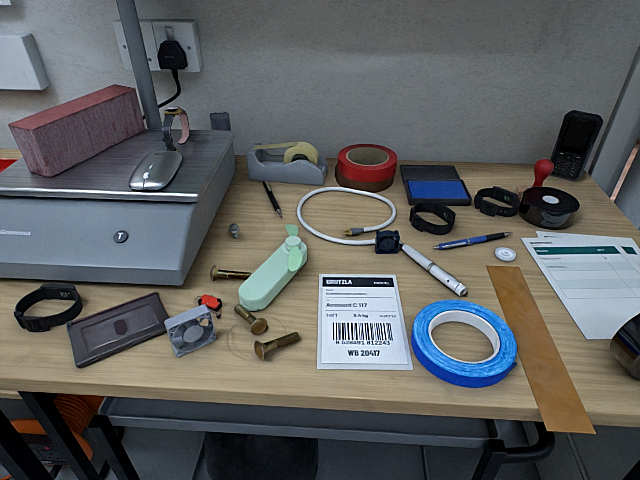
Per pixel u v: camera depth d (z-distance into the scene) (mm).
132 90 742
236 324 556
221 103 903
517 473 1288
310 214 760
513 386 483
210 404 722
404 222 740
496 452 627
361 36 810
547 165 754
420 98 871
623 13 761
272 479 940
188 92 894
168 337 539
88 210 618
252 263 653
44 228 609
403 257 665
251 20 806
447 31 796
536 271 639
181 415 706
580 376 493
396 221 743
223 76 870
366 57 831
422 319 537
